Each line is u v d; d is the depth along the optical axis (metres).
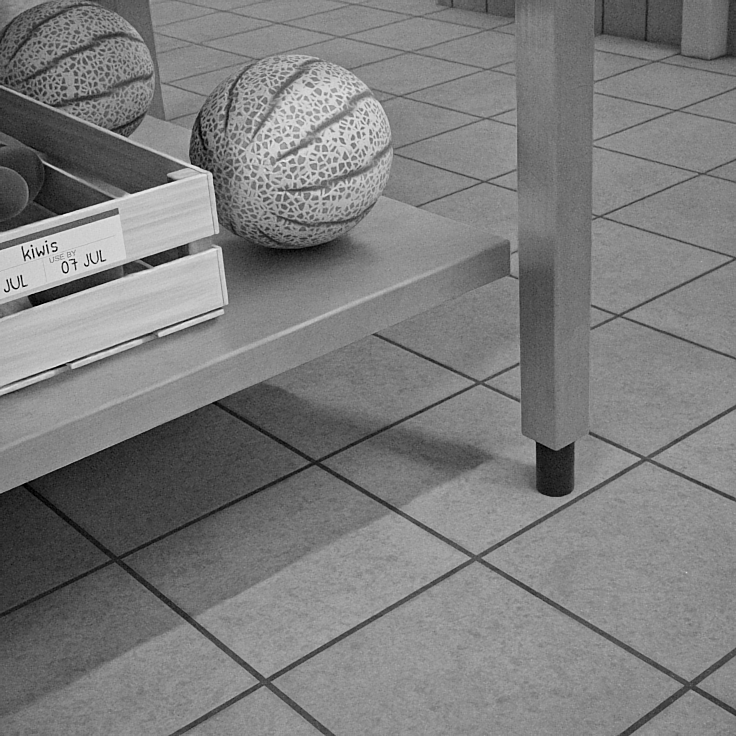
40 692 0.904
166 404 0.831
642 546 1.005
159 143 1.267
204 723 0.865
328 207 0.933
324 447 1.168
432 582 0.982
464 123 1.990
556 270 0.968
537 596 0.959
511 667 0.893
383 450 1.157
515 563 0.996
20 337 0.807
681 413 1.178
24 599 0.999
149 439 1.203
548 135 0.926
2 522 1.096
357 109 0.934
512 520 1.047
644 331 1.328
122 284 0.839
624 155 1.809
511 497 1.077
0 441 0.769
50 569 1.032
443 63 2.309
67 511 1.104
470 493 1.086
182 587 0.999
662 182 1.705
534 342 1.013
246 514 1.081
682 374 1.242
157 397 0.824
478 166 1.811
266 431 1.201
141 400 0.817
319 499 1.094
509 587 0.971
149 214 0.834
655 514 1.041
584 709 0.852
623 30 2.374
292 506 1.087
